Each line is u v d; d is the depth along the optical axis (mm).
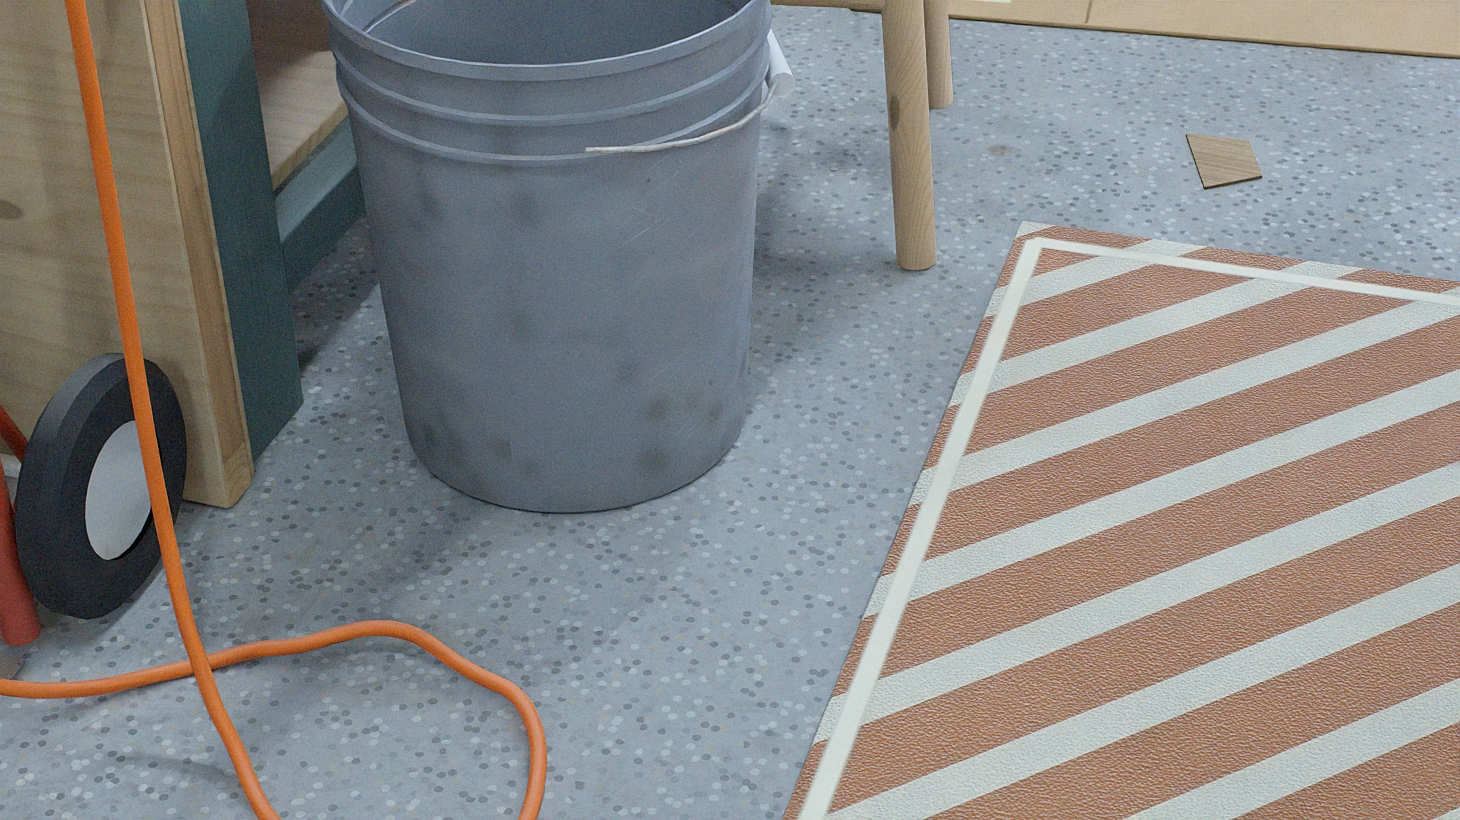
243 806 1411
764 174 2003
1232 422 1699
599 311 1531
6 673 1500
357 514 1636
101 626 1545
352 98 1518
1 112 1503
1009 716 1456
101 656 1521
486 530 1620
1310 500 1624
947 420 1706
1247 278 1851
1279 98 2097
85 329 1585
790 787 1417
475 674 1476
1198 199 1960
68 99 1479
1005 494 1635
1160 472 1652
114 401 1491
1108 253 1884
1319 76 2129
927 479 1650
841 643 1521
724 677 1496
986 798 1400
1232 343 1779
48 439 1449
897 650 1506
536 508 1630
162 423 1552
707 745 1447
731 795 1413
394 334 1627
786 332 1810
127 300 1349
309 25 1905
